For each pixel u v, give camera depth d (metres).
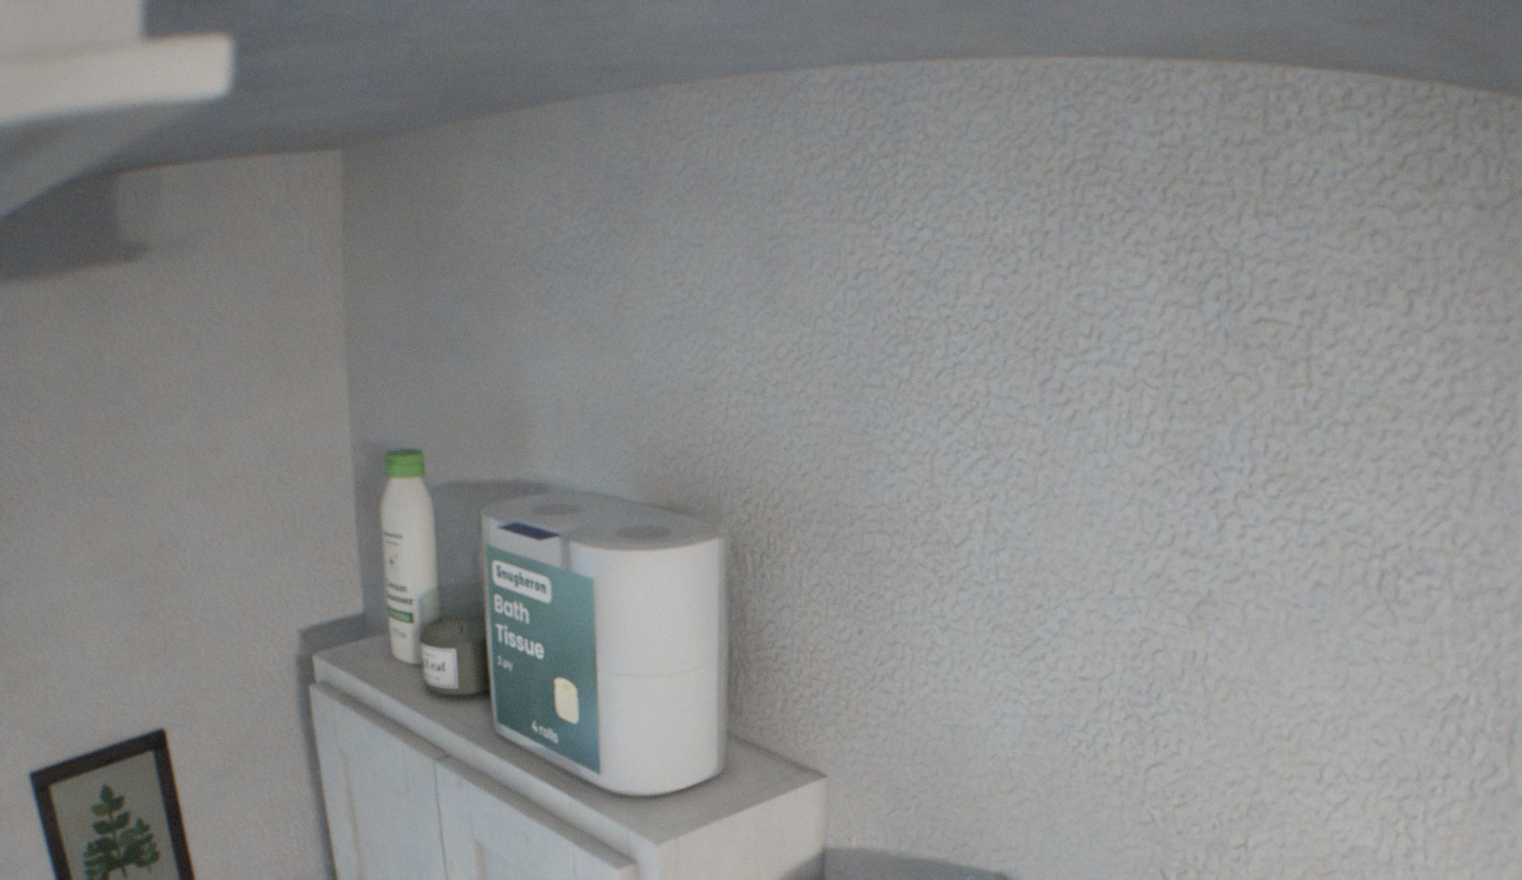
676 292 0.982
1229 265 0.644
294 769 1.602
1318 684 0.702
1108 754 0.835
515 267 1.126
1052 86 0.673
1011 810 0.915
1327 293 0.606
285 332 1.355
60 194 1.074
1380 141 0.543
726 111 0.870
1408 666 0.653
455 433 1.295
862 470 0.908
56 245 1.099
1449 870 0.671
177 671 1.427
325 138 1.128
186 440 1.321
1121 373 0.725
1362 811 0.705
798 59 0.752
